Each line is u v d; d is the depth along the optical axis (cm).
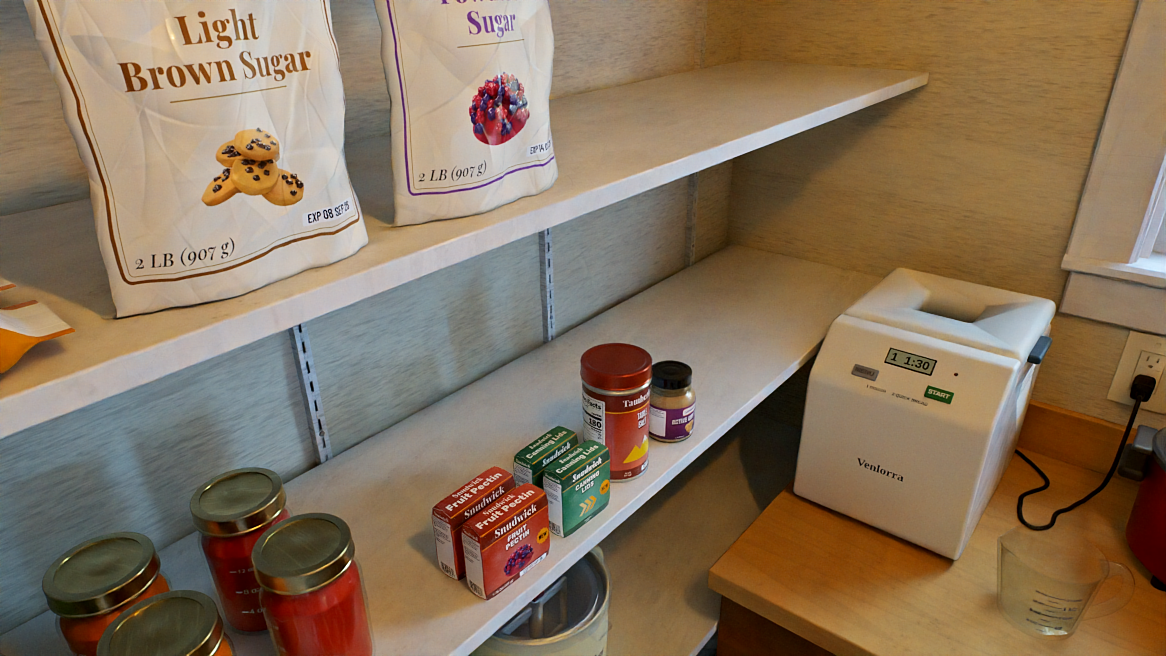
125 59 36.0
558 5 101.3
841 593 102.6
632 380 79.9
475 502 70.9
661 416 90.6
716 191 148.5
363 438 95.9
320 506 82.9
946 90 121.0
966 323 107.8
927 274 124.7
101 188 37.8
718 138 79.0
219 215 40.6
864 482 110.0
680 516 138.0
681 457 89.8
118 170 37.7
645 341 117.2
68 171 62.8
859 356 107.1
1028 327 106.3
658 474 86.9
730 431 162.5
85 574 56.1
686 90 108.4
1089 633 95.6
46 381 34.9
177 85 37.5
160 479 76.5
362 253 49.6
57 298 43.8
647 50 119.0
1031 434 129.8
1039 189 117.5
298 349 83.5
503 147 55.7
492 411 99.9
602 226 122.7
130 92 36.6
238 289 42.9
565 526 76.7
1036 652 93.2
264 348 81.5
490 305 107.3
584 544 77.3
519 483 78.8
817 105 95.6
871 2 123.4
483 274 104.5
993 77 116.1
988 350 101.8
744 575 106.1
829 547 110.7
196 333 39.6
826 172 138.6
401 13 48.1
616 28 111.8
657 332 120.0
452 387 106.0
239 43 39.2
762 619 108.3
